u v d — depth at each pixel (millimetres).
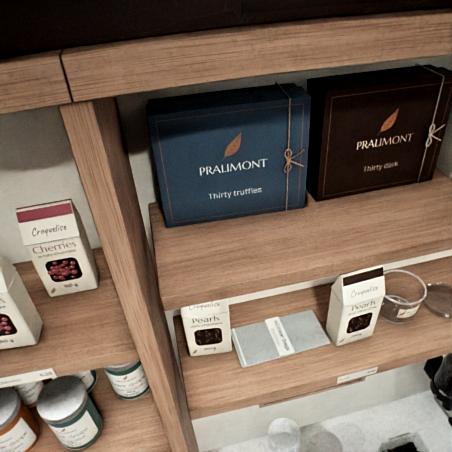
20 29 301
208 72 338
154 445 782
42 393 743
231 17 331
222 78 343
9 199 679
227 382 797
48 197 694
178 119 568
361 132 648
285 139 615
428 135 681
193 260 614
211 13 325
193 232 667
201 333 801
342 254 603
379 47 356
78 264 647
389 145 677
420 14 347
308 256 605
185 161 610
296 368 812
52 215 600
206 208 669
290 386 783
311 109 652
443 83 628
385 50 359
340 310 779
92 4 302
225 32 323
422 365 1387
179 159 606
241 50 332
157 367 583
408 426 1428
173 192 639
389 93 617
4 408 721
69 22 306
